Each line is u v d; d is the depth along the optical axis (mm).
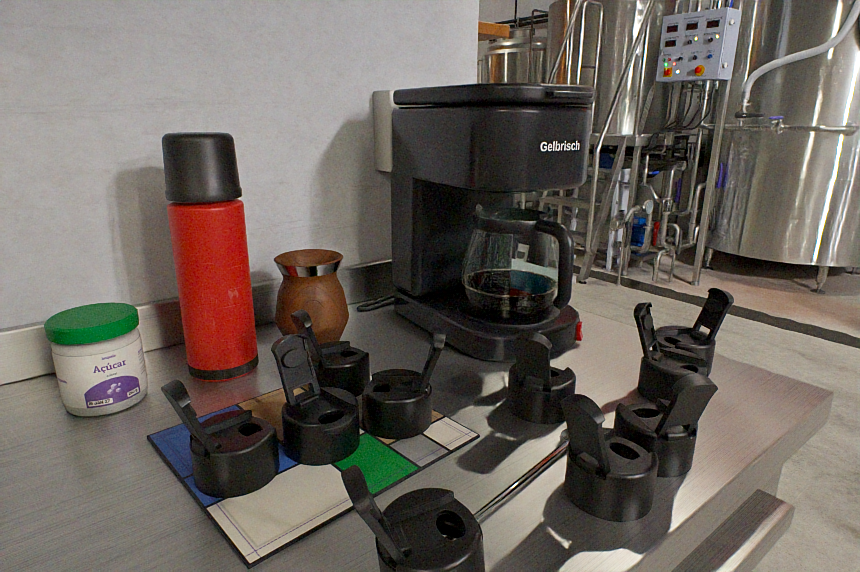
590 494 400
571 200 4170
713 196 4154
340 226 829
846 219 3609
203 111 671
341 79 774
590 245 3902
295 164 761
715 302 630
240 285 588
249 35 684
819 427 582
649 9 3697
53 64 570
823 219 3636
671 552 393
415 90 676
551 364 649
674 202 4169
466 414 539
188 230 549
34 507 408
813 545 1576
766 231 3821
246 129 708
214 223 552
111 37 596
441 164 651
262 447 419
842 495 1786
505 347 641
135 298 673
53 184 594
